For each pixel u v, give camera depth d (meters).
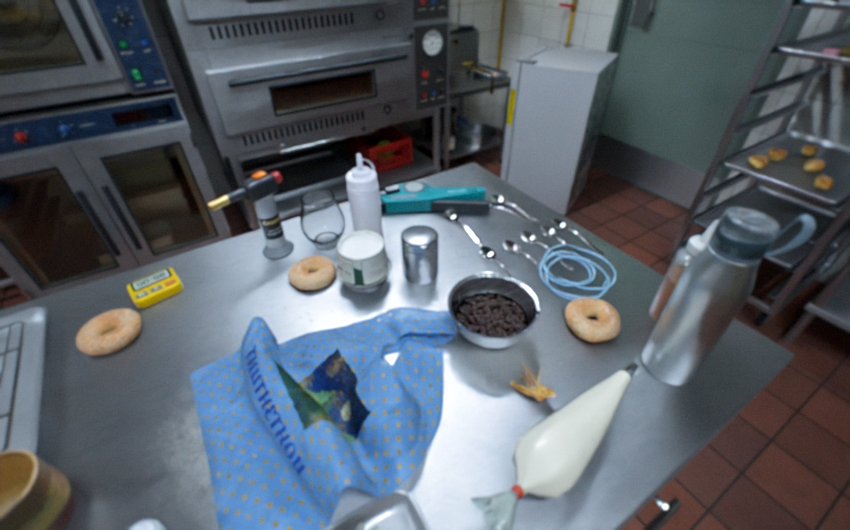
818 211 1.880
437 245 0.705
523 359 0.603
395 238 0.849
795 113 1.895
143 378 0.585
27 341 0.640
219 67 1.640
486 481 0.469
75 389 0.572
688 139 2.408
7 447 0.488
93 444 0.509
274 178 0.733
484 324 0.625
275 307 0.694
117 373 0.592
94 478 0.477
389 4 1.874
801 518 1.217
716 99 2.214
